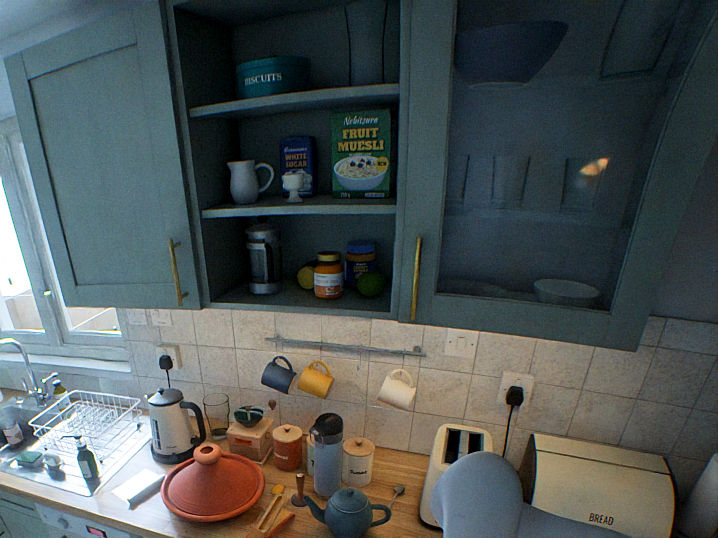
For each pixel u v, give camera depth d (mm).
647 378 1023
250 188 1039
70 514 1540
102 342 1950
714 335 895
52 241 1248
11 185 1636
